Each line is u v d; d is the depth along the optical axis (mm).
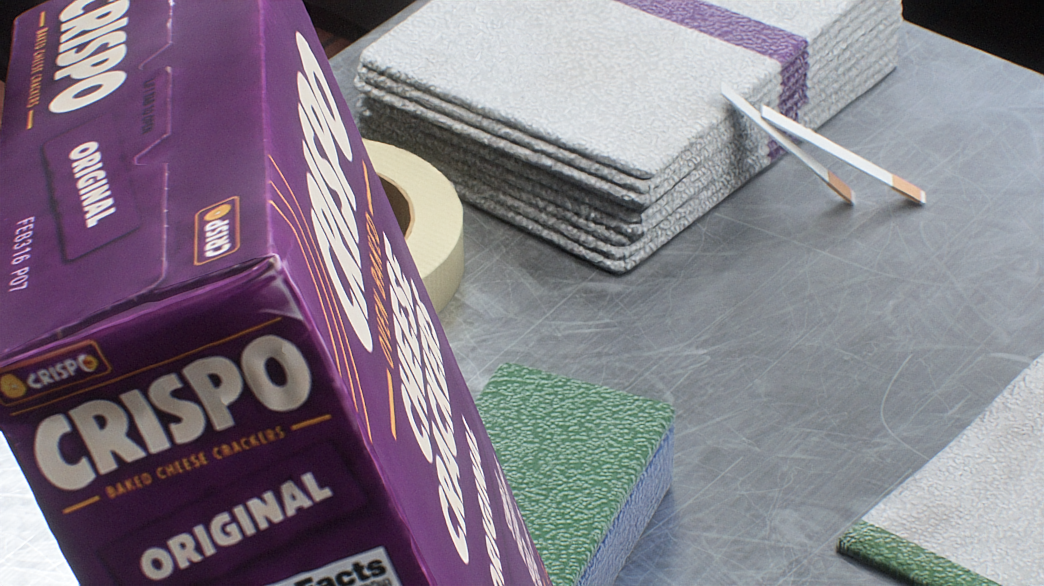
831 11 1304
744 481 1140
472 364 1197
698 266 1244
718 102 1251
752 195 1282
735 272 1241
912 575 1091
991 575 1090
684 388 1183
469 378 1190
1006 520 1113
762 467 1146
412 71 1272
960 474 1134
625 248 1236
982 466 1137
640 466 1095
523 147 1246
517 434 1108
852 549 1104
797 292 1230
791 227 1264
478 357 1200
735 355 1199
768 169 1297
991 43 3009
